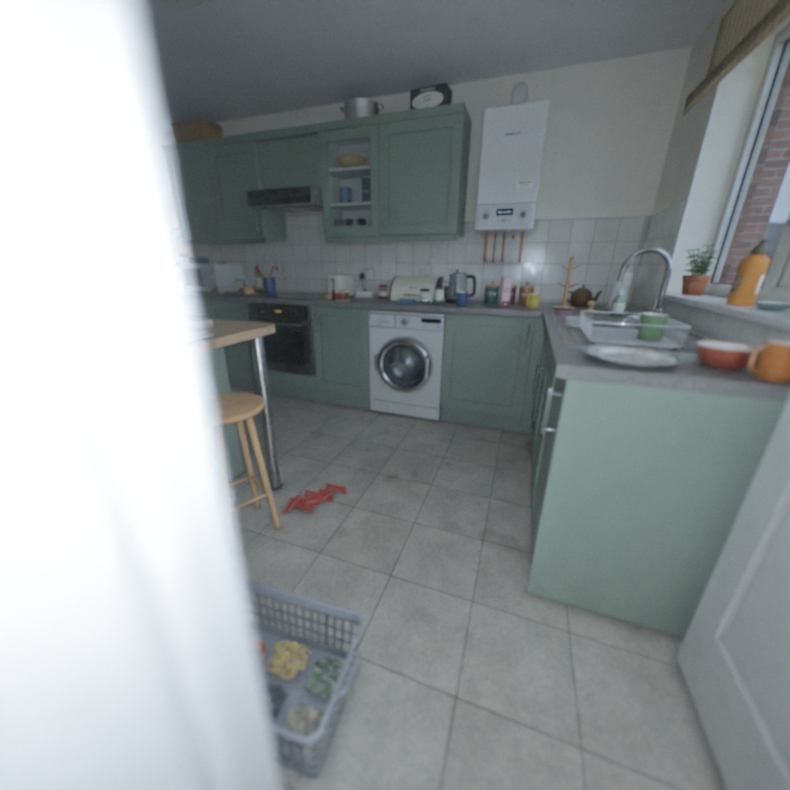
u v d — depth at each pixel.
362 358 2.826
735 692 0.850
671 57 2.088
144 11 1.794
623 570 1.178
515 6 1.740
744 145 1.666
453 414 2.772
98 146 0.176
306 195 2.664
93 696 0.208
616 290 2.228
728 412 0.930
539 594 1.327
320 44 2.053
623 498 1.100
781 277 1.321
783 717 0.728
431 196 2.505
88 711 0.207
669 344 1.261
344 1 1.715
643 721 0.969
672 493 1.044
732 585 0.911
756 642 0.825
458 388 2.632
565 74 2.276
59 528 0.181
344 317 2.772
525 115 2.182
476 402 2.611
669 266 1.633
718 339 1.349
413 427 2.703
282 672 1.061
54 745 0.192
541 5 1.732
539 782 0.853
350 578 1.402
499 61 2.211
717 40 1.615
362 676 1.070
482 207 2.422
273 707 0.952
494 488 1.973
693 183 1.789
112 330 0.182
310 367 2.983
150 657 0.241
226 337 1.417
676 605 1.153
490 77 2.401
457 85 2.495
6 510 0.160
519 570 1.445
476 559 1.497
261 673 1.070
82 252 0.165
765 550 0.836
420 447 2.409
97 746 0.214
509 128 2.232
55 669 0.187
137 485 0.205
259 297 2.995
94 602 0.202
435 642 1.167
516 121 2.208
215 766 0.301
